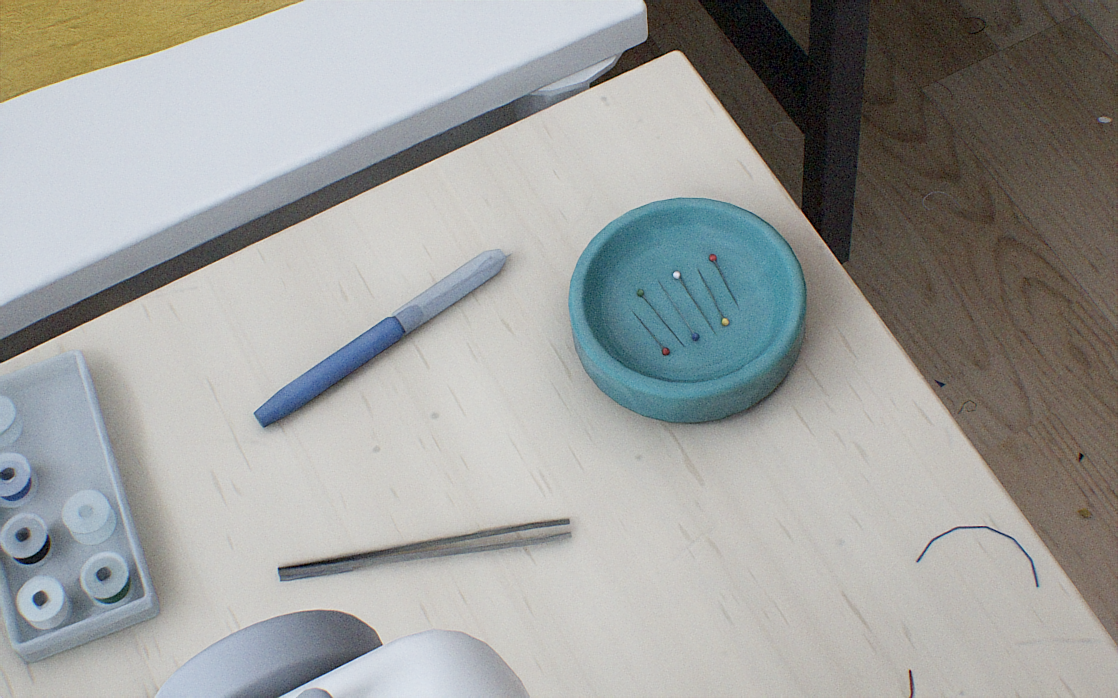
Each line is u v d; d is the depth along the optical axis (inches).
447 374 32.27
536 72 36.29
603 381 31.23
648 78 35.36
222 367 32.69
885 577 29.66
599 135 34.73
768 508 30.47
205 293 33.54
